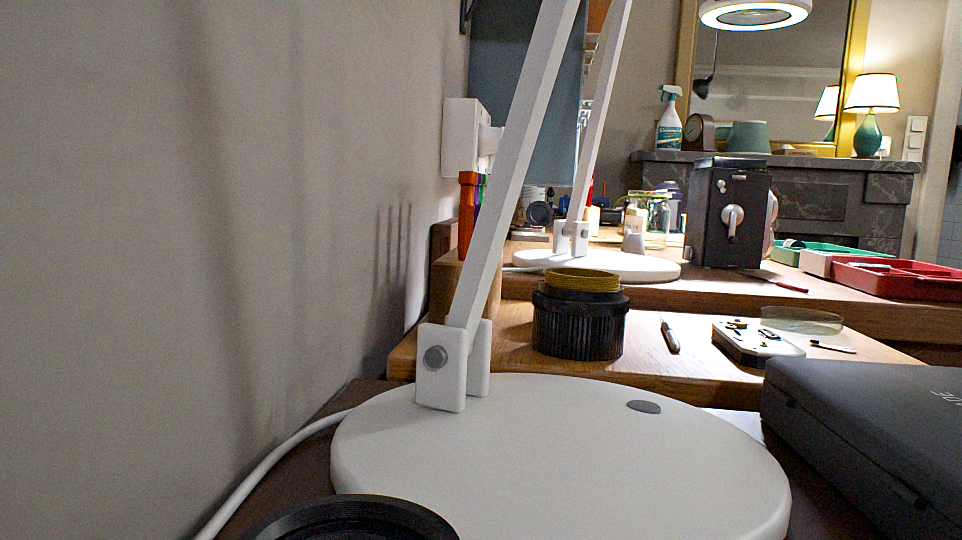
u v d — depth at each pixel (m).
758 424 0.346
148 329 0.188
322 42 0.314
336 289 0.360
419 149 0.566
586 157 0.694
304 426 0.314
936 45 2.688
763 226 0.797
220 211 0.226
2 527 0.140
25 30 0.138
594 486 0.223
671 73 2.819
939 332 0.602
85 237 0.160
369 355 0.442
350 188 0.374
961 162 5.400
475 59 0.851
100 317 0.167
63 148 0.151
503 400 0.297
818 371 0.323
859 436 0.254
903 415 0.261
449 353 0.279
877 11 2.697
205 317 0.220
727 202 0.794
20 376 0.143
